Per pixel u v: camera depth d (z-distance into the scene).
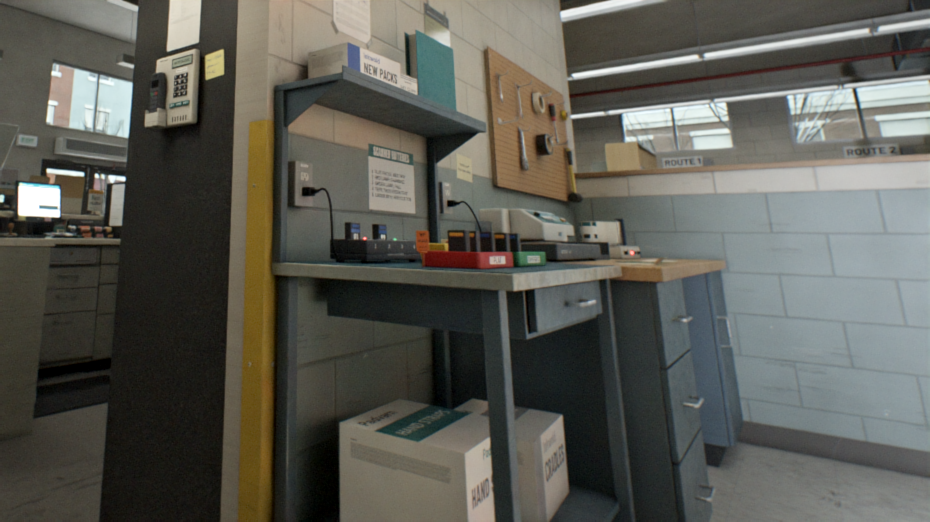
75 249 4.038
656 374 1.652
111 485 1.679
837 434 2.656
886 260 2.654
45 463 2.426
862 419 2.614
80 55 10.426
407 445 1.267
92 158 10.299
